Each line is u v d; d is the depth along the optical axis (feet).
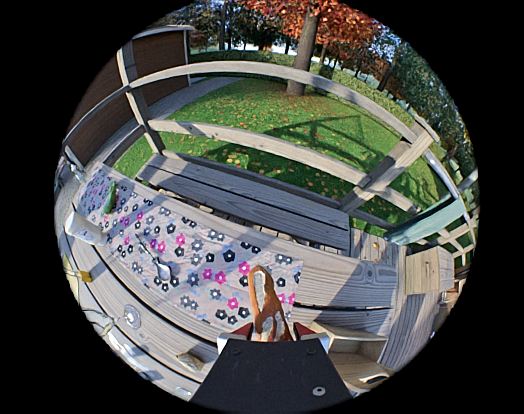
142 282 0.638
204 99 7.648
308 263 0.920
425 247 2.970
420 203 5.578
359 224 3.995
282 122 6.569
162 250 0.799
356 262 0.954
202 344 0.523
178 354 0.425
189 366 0.343
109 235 0.712
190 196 2.121
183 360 0.362
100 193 0.871
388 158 1.547
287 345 0.198
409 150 1.122
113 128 4.911
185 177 2.348
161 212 0.942
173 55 5.788
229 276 0.807
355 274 0.899
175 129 2.234
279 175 4.525
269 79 12.581
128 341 0.306
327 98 11.992
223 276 0.800
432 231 1.678
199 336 0.583
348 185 4.839
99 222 0.725
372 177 1.928
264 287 0.499
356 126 8.849
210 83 10.552
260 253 0.916
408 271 2.995
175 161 2.473
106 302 0.406
